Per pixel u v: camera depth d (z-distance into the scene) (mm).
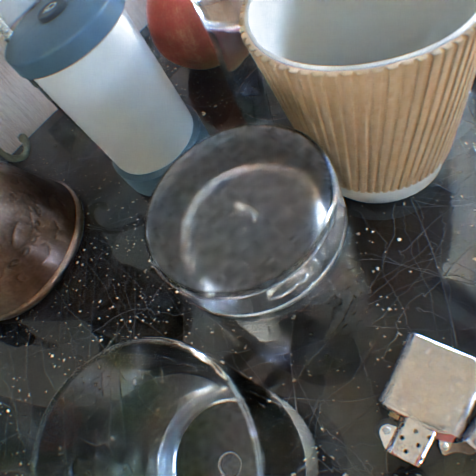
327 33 214
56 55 187
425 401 166
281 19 193
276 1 187
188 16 279
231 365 217
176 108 257
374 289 208
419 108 151
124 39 208
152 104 237
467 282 193
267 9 184
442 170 224
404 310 198
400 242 214
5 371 271
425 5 184
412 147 174
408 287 203
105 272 279
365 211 230
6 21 295
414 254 209
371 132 162
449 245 204
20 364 269
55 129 382
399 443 163
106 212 305
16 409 254
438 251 205
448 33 182
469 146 224
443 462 162
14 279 271
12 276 269
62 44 184
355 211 232
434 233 210
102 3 187
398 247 214
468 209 209
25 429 244
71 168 345
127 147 250
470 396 160
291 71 144
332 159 197
